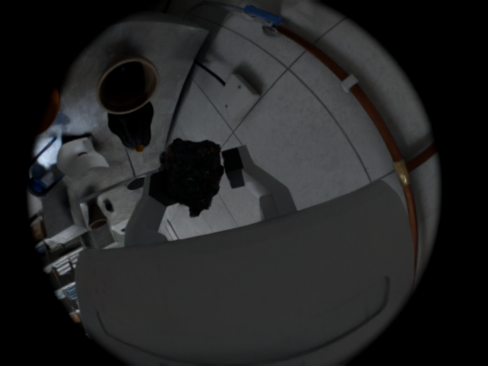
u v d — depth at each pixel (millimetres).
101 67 127
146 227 74
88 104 174
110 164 399
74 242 1126
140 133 247
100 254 52
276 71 214
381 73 89
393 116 109
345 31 83
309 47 132
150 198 74
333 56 132
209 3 146
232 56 254
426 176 84
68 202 269
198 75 350
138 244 59
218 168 77
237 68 263
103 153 334
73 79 91
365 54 89
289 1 94
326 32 109
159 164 637
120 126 232
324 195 249
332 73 151
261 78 241
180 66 257
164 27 134
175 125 543
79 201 375
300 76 191
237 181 80
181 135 534
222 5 139
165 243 52
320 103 191
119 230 1615
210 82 333
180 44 196
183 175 65
